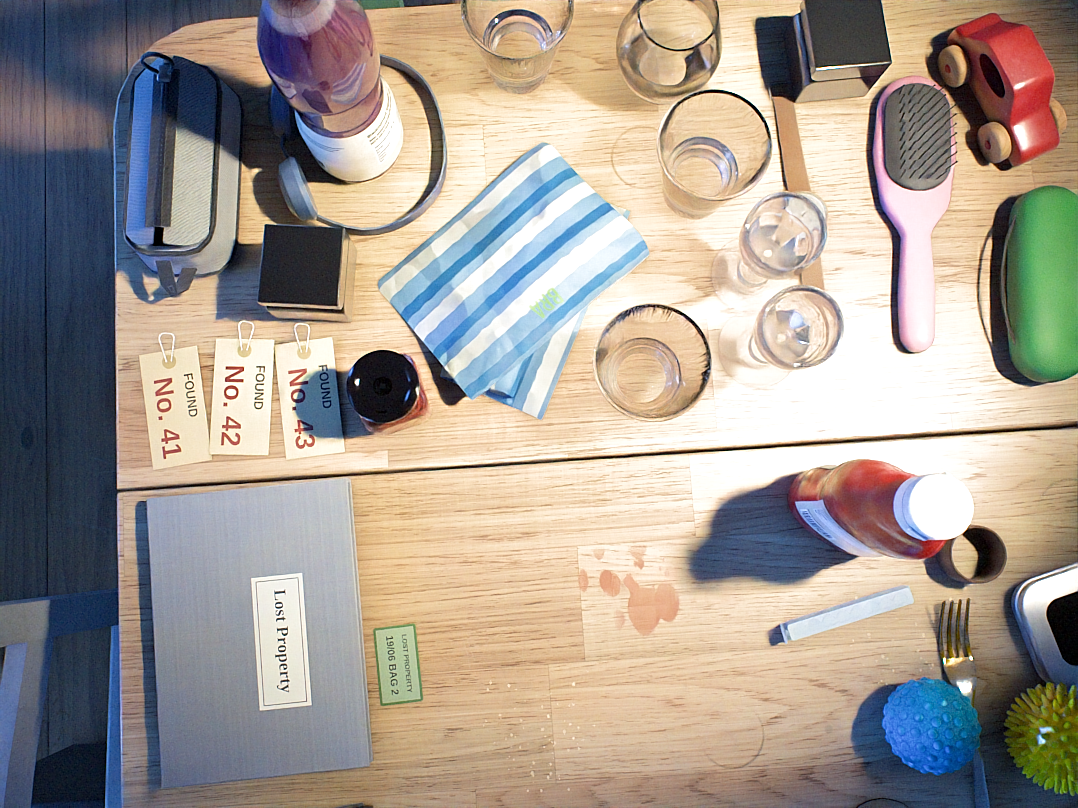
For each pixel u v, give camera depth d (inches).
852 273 32.37
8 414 61.54
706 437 31.66
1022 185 32.75
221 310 32.24
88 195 63.26
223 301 32.28
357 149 29.89
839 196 32.71
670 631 30.91
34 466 61.13
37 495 60.91
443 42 33.46
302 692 30.00
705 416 31.75
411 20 33.57
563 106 33.15
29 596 60.16
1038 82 30.74
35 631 34.88
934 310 31.57
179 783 29.69
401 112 33.13
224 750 29.80
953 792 30.31
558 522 31.33
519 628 30.93
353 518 31.30
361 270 32.41
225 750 29.80
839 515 26.68
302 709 29.95
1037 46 30.81
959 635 30.74
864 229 32.56
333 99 26.27
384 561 31.19
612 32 33.50
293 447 31.59
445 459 31.58
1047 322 30.53
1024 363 30.82
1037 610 30.10
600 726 30.56
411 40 33.47
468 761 30.44
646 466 31.55
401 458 31.59
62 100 64.05
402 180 32.82
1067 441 31.63
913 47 33.40
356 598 30.39
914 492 23.37
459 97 33.20
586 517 31.35
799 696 30.66
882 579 31.10
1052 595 30.15
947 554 30.25
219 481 31.56
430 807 30.27
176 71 30.17
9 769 34.12
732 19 33.55
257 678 30.06
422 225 32.61
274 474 31.53
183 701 29.98
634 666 30.78
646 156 32.91
